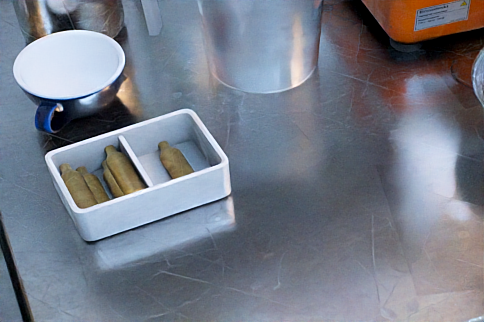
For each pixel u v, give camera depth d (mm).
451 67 887
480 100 767
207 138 782
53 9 862
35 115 811
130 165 776
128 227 773
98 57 874
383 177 803
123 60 835
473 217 771
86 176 789
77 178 773
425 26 870
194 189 769
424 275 736
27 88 818
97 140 787
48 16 870
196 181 762
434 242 757
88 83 883
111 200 743
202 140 801
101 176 810
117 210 750
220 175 768
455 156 815
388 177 803
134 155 777
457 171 804
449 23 877
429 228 766
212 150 784
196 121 795
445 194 788
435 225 768
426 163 811
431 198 786
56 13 866
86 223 748
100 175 811
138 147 814
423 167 808
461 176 800
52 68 877
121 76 835
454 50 902
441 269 739
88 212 738
